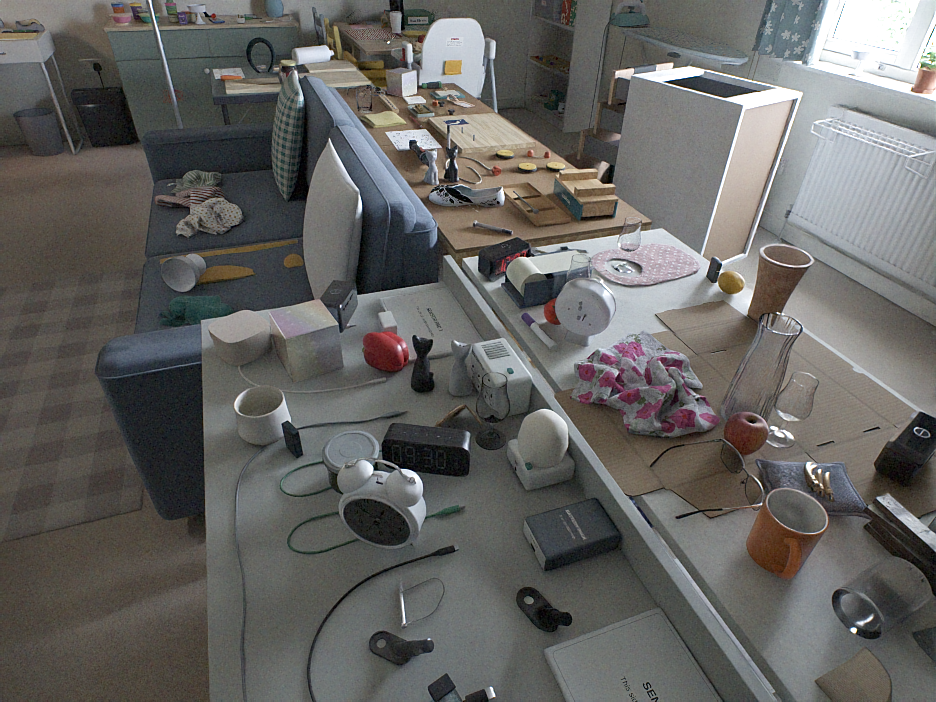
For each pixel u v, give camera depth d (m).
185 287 1.958
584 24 4.506
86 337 2.487
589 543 0.827
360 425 1.051
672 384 1.073
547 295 1.374
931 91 2.591
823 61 3.137
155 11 4.227
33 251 3.079
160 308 1.861
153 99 4.149
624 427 1.059
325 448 0.902
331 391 1.122
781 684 0.717
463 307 1.347
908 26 2.748
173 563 1.654
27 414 2.110
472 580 0.814
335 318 1.223
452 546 0.850
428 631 0.755
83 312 2.636
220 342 1.151
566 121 4.910
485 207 1.831
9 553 1.667
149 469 1.539
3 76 4.142
